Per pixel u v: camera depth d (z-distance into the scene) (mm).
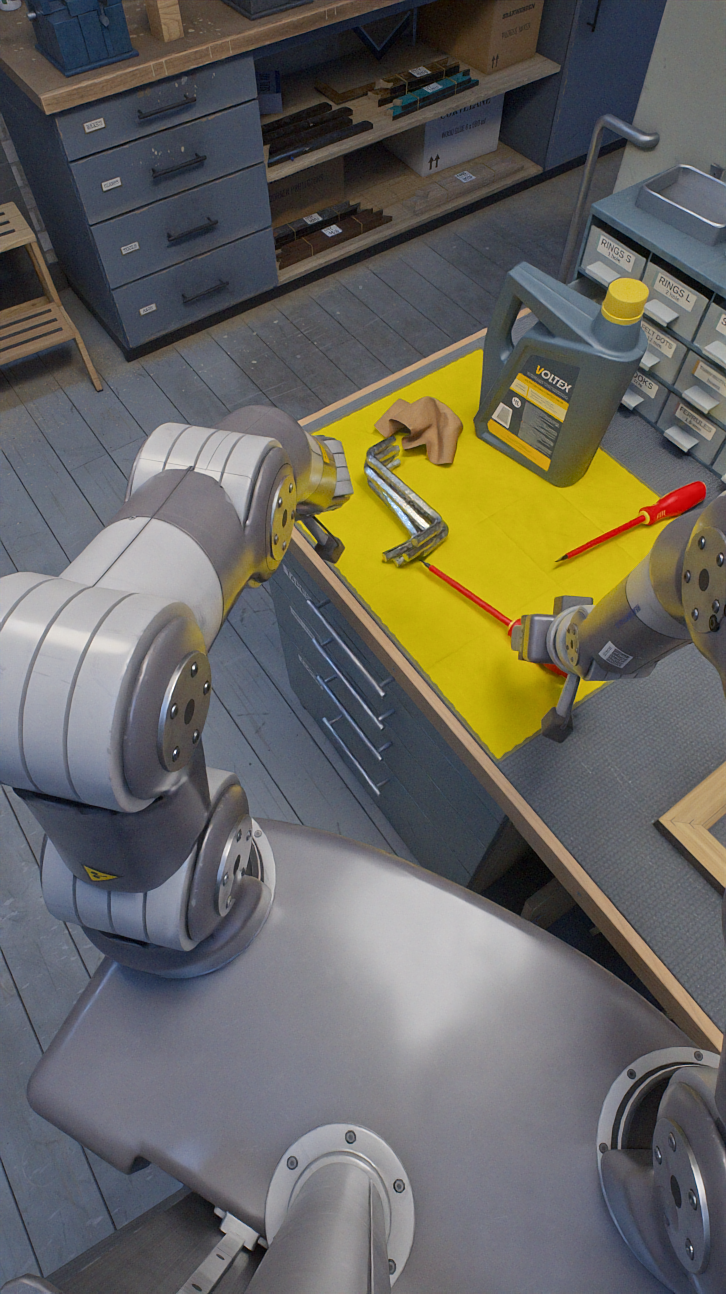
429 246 2893
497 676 900
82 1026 488
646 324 1027
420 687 896
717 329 940
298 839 550
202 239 2310
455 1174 444
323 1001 493
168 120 2004
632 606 488
